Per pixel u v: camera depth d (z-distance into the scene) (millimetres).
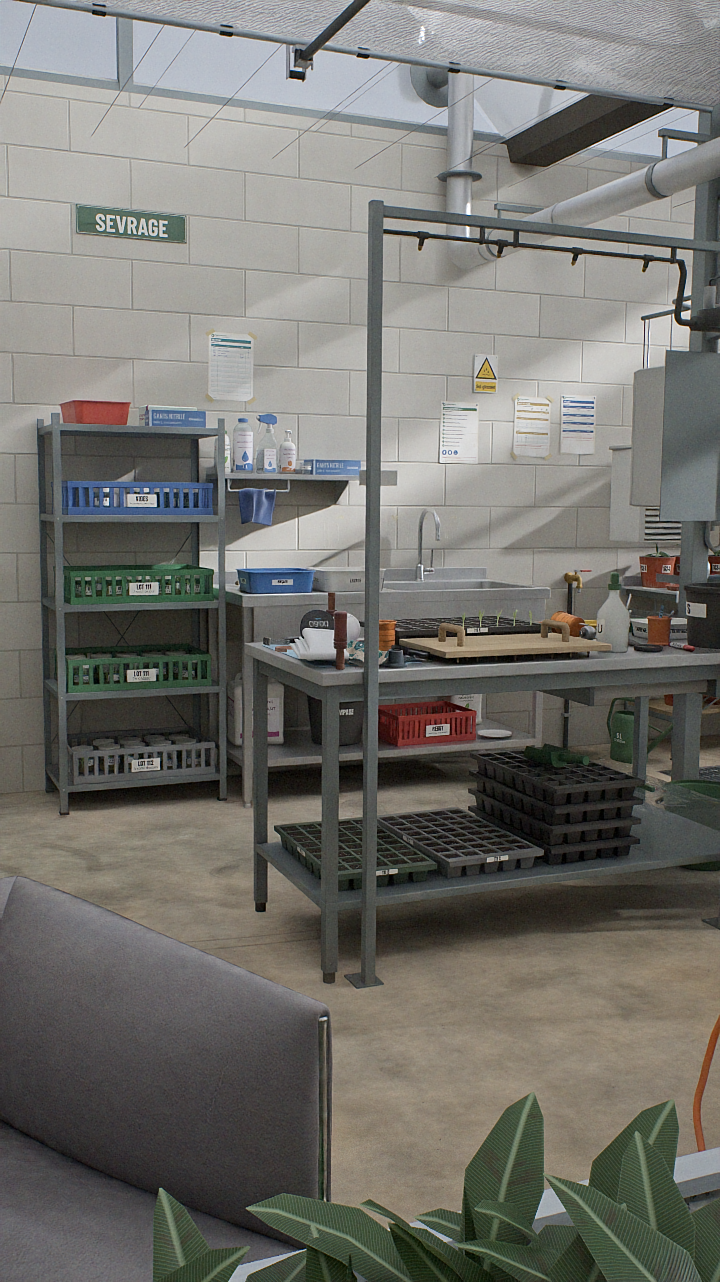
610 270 6095
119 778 4984
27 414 5086
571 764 3800
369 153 5533
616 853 3638
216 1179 1390
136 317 5214
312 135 5420
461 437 5880
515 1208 544
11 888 1788
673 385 3391
